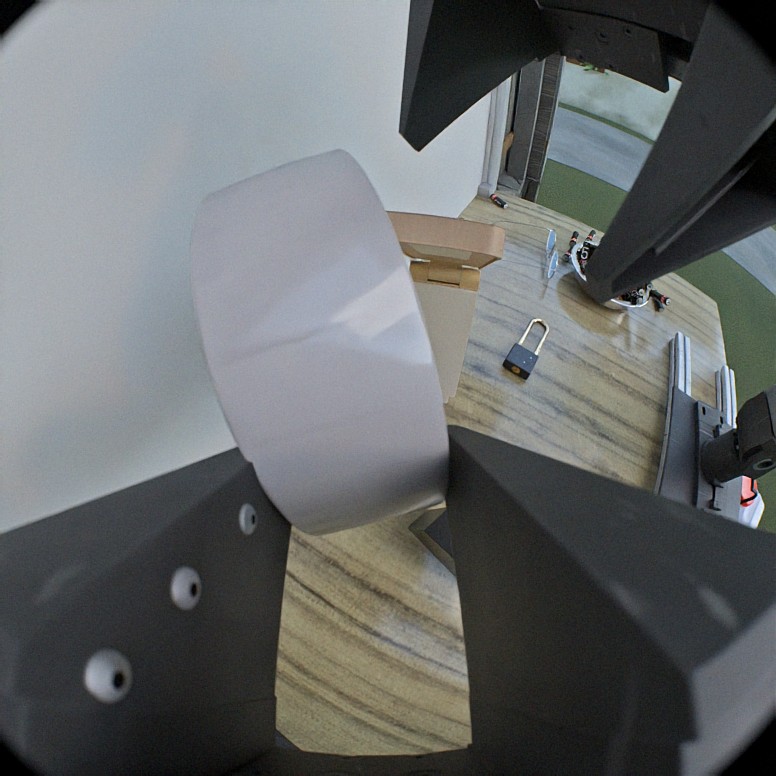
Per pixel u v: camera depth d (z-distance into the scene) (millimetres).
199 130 130
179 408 227
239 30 98
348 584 316
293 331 56
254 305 55
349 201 58
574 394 397
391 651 276
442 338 327
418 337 58
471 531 59
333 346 57
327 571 324
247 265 56
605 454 353
